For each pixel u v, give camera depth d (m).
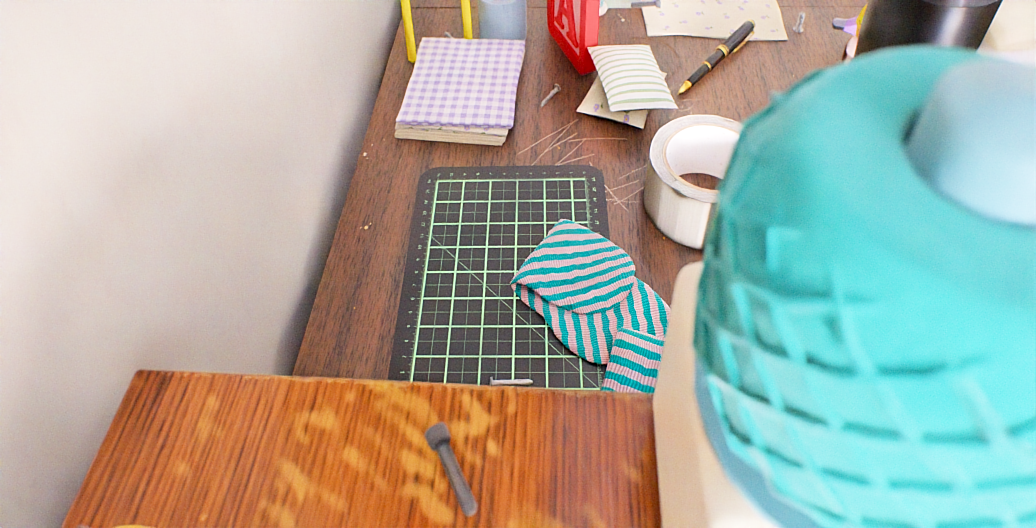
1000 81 0.126
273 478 0.279
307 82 0.587
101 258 0.328
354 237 0.590
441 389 0.302
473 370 0.496
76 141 0.309
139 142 0.356
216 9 0.431
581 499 0.268
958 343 0.112
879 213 0.124
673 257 0.559
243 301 0.478
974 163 0.120
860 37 0.547
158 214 0.374
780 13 0.779
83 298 0.316
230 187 0.455
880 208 0.125
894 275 0.117
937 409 0.114
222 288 0.447
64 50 0.301
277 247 0.533
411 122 0.660
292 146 0.558
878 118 0.141
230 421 0.296
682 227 0.554
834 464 0.136
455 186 0.621
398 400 0.299
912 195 0.126
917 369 0.115
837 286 0.122
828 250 0.125
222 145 0.443
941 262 0.116
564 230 0.563
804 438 0.139
